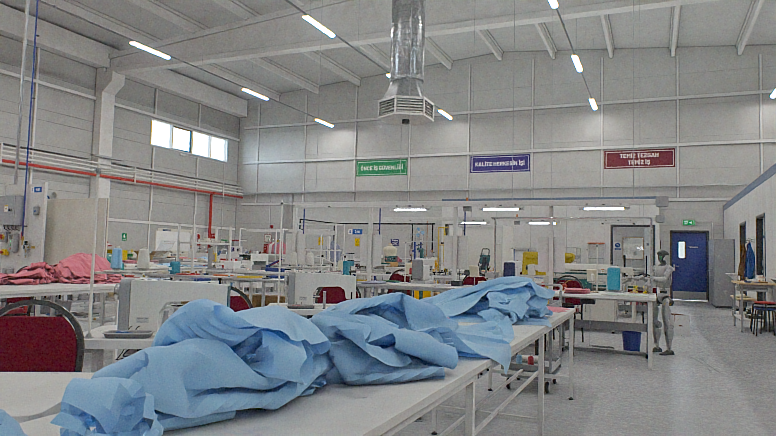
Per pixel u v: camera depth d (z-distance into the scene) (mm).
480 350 2598
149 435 995
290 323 1644
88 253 7358
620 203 7585
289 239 9592
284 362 1510
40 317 2642
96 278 6293
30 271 5793
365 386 1932
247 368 1501
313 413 1592
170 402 1326
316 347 1791
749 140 18329
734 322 11501
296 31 16604
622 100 19831
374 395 1813
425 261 8764
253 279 8705
